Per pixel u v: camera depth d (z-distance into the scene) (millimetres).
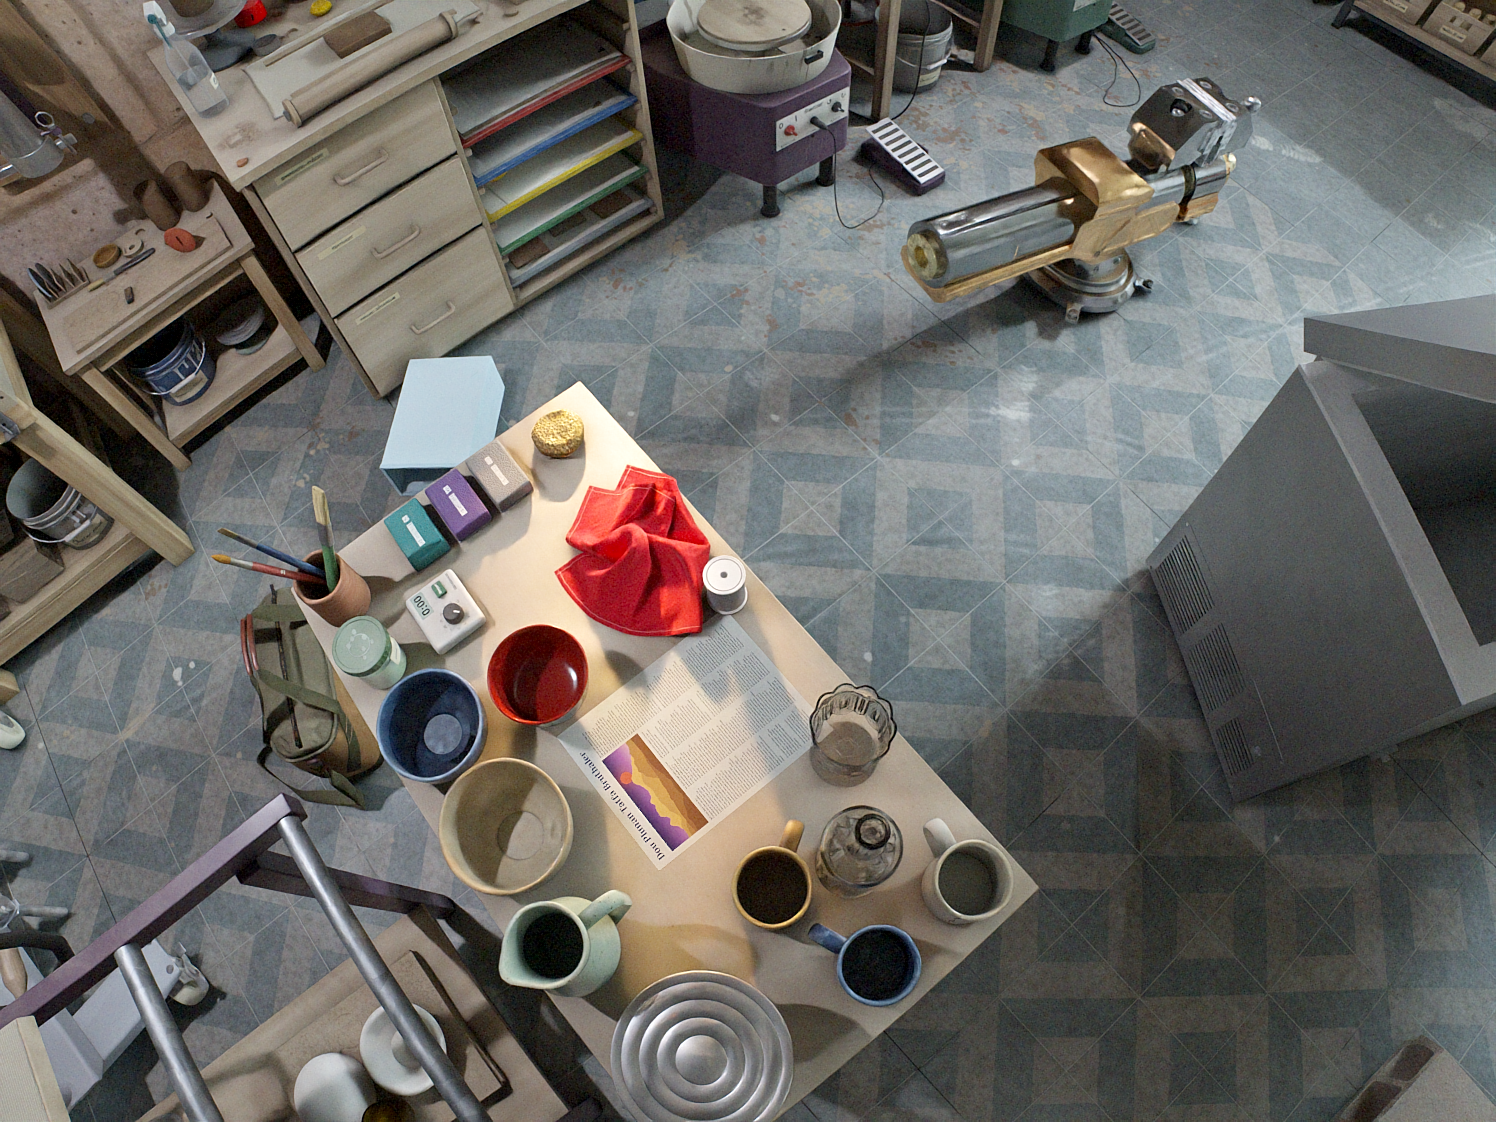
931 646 1972
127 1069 1572
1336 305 2402
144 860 1762
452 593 1077
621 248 2476
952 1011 1652
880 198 2550
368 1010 1431
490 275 2142
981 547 2070
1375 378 1307
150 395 2235
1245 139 2093
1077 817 1809
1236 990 1640
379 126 1601
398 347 2102
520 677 1034
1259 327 2356
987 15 2627
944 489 2134
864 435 2199
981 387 2258
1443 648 1109
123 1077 1565
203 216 1906
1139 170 2110
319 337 2377
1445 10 2774
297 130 1487
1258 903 1713
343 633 994
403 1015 914
